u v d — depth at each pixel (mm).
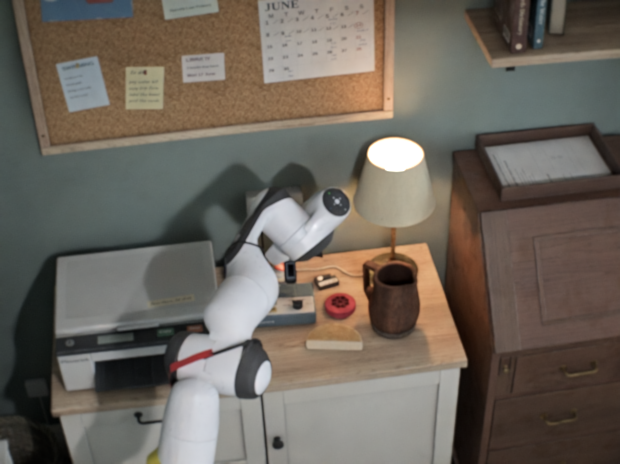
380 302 2759
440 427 2925
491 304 2747
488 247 2747
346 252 3094
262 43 2651
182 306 2697
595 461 3133
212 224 2990
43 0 2487
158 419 2749
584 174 2835
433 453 2994
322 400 2793
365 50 2707
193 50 2635
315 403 2796
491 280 2747
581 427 3018
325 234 2447
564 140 2952
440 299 2939
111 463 2830
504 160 2889
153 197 2904
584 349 2811
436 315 2892
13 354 3180
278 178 2928
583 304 2772
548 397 2910
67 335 2655
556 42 2557
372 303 2794
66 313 2683
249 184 2925
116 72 2639
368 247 3126
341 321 2883
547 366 2829
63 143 2741
